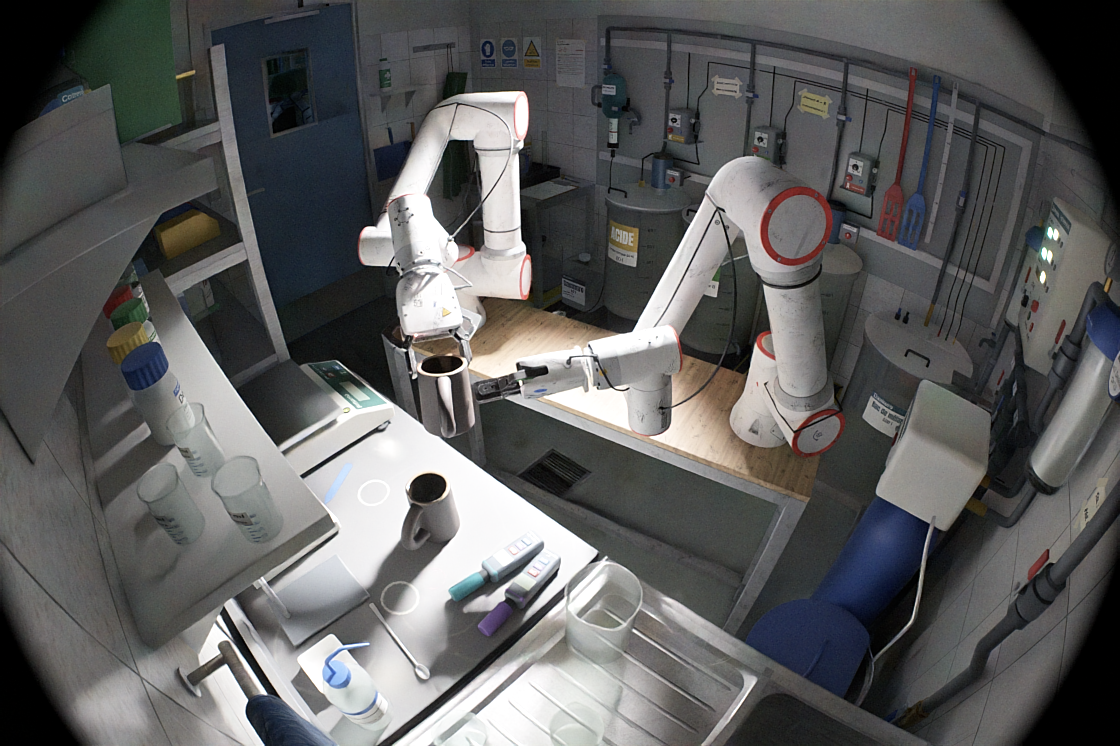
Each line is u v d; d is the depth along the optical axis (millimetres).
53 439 315
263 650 669
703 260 839
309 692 677
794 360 807
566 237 3365
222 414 500
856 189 1811
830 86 1769
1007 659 501
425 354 1393
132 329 462
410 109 2980
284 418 1033
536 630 791
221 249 1035
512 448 2404
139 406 423
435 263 875
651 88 2385
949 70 1369
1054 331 726
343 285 3268
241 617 696
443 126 1109
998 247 1555
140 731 176
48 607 162
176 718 242
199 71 1871
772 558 1105
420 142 1077
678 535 2000
